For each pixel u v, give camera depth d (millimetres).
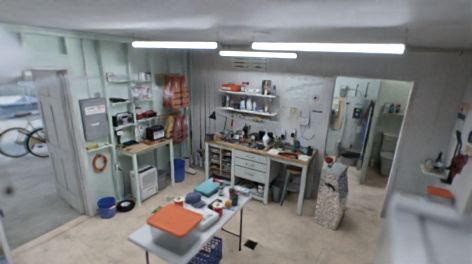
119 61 3504
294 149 3762
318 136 3927
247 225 3468
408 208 822
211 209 2502
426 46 2839
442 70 2993
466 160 2329
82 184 3351
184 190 4305
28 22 2236
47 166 4945
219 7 1242
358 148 5431
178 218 2014
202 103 4848
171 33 2722
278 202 4065
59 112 3162
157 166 4444
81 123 3107
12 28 2367
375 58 3292
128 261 2756
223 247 3037
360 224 3594
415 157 3361
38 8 1486
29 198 3841
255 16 1451
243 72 4263
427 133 3227
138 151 3556
